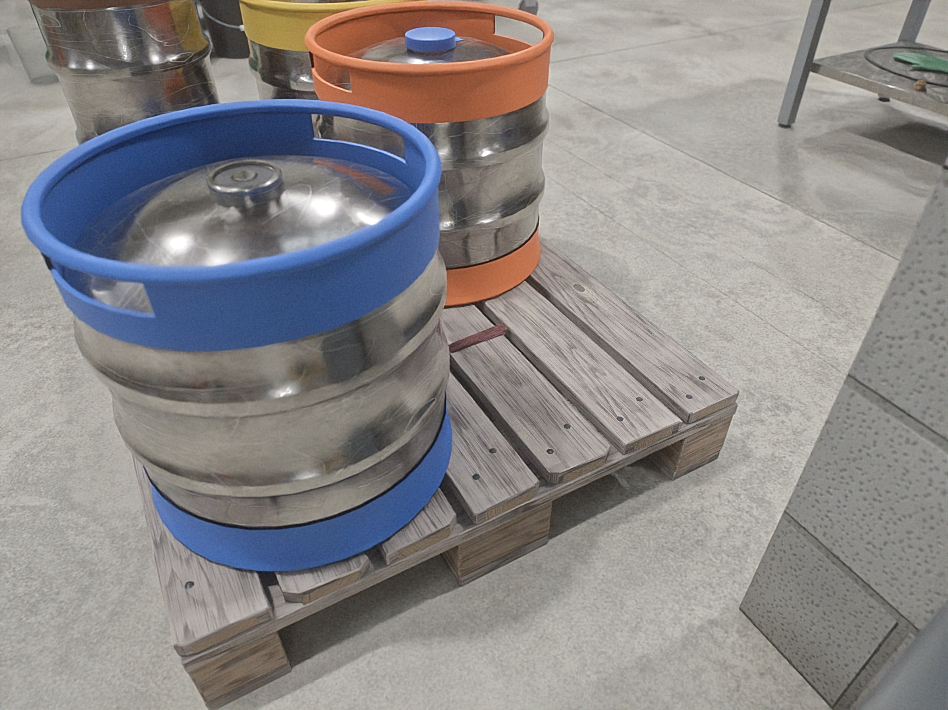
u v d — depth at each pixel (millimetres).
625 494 1018
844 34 3034
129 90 1148
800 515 722
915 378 558
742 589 895
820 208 1734
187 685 799
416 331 659
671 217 1699
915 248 525
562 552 940
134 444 691
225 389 583
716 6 3459
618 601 882
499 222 1078
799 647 790
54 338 1320
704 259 1542
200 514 715
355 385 621
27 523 980
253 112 792
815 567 727
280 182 656
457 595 889
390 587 898
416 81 913
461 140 973
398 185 746
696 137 2104
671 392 982
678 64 2693
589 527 972
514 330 1099
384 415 683
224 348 553
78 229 692
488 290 1157
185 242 600
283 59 1253
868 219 1687
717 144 2061
